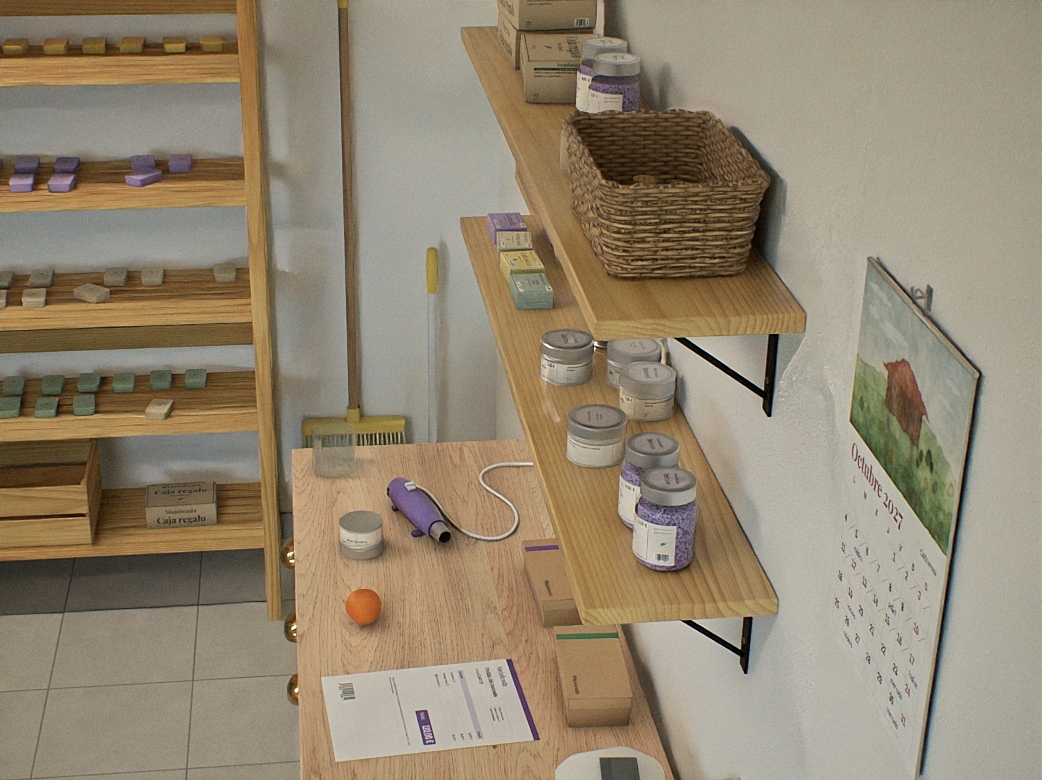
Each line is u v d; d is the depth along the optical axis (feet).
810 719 5.768
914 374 4.577
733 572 6.244
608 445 6.942
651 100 7.890
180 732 12.304
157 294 13.062
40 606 13.817
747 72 6.230
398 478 10.006
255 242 12.276
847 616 5.228
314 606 9.025
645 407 7.357
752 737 6.538
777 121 5.873
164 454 14.415
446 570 9.377
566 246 6.168
